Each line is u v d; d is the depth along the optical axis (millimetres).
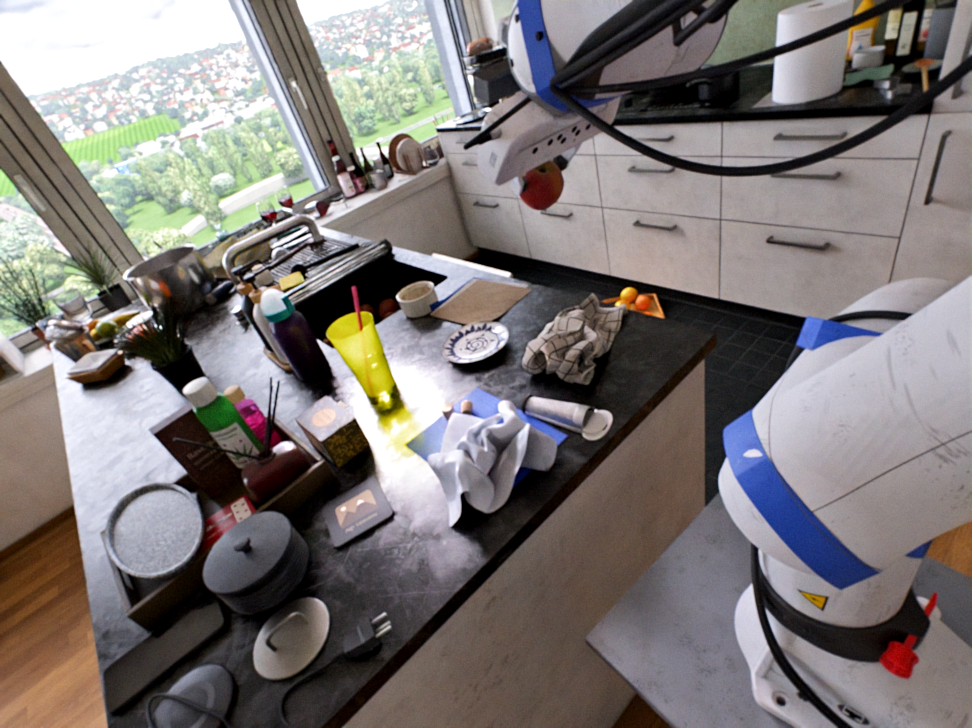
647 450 868
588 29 336
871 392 266
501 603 716
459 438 806
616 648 579
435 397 933
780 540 288
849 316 348
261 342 1318
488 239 3342
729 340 2198
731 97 1927
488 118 539
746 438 312
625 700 1217
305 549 709
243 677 600
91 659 1769
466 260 3545
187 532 753
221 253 1820
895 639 413
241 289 1146
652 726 1197
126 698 609
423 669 644
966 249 1529
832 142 1626
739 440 317
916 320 263
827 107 1574
